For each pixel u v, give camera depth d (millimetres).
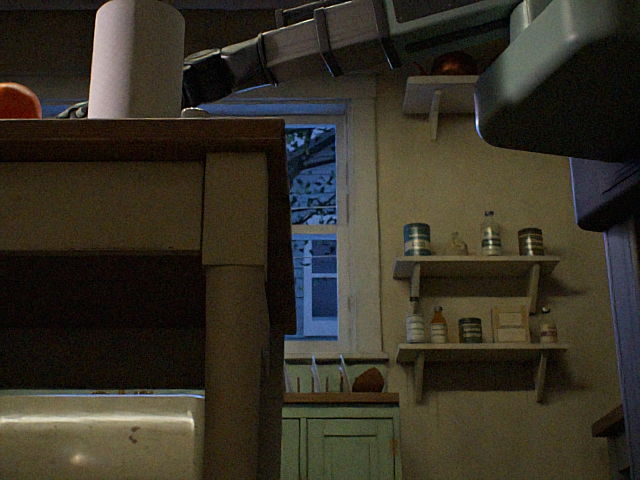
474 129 4313
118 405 3331
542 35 1327
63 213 1250
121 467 3262
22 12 4545
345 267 4172
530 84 1357
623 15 1238
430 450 3849
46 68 4444
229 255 1202
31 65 4450
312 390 3627
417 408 3905
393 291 4069
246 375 1162
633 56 1281
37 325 1995
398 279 4086
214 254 1203
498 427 3876
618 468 3607
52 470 3261
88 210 1251
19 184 1265
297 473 3238
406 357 3905
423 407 3906
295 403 3318
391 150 4284
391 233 4155
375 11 1530
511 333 3873
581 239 4135
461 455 3841
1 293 1799
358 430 3283
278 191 1368
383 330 4014
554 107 1408
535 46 1341
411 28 1506
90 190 1261
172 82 1413
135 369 1973
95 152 1254
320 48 1544
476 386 3932
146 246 1234
